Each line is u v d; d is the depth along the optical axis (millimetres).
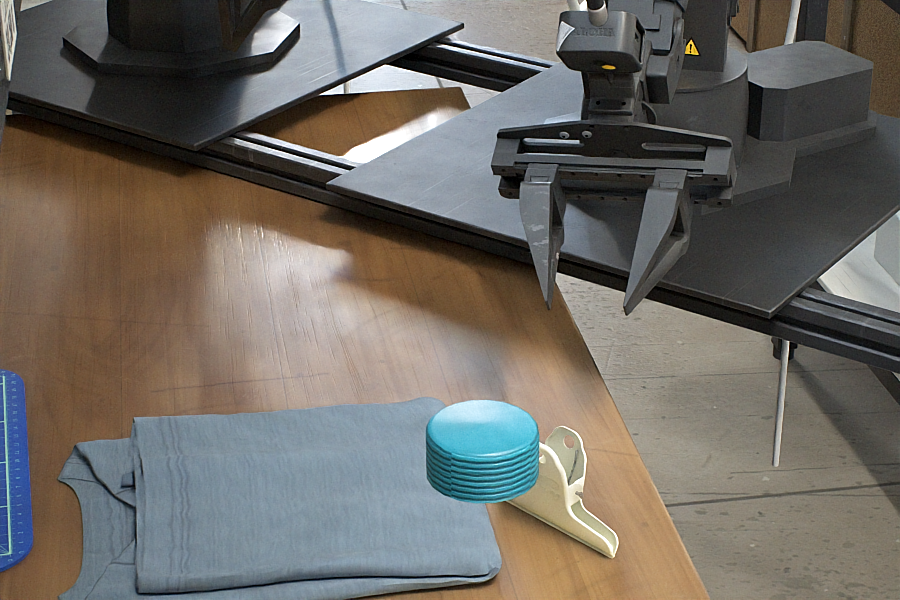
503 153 1165
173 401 1191
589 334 3190
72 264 1375
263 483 1082
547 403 1187
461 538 1027
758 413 2946
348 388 1205
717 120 1386
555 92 1593
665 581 1012
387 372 1224
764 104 1454
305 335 1272
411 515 1049
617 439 1146
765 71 1480
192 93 1595
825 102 1472
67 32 1744
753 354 3122
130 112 1555
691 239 1323
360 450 1103
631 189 1157
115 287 1340
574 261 1304
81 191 1497
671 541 1046
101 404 1188
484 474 759
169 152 1555
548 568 1023
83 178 1521
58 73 1642
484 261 1376
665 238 1106
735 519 2675
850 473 2785
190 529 1041
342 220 1444
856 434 2887
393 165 1449
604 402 1188
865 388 3017
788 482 2763
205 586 988
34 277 1355
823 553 2597
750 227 1341
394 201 1386
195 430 1137
